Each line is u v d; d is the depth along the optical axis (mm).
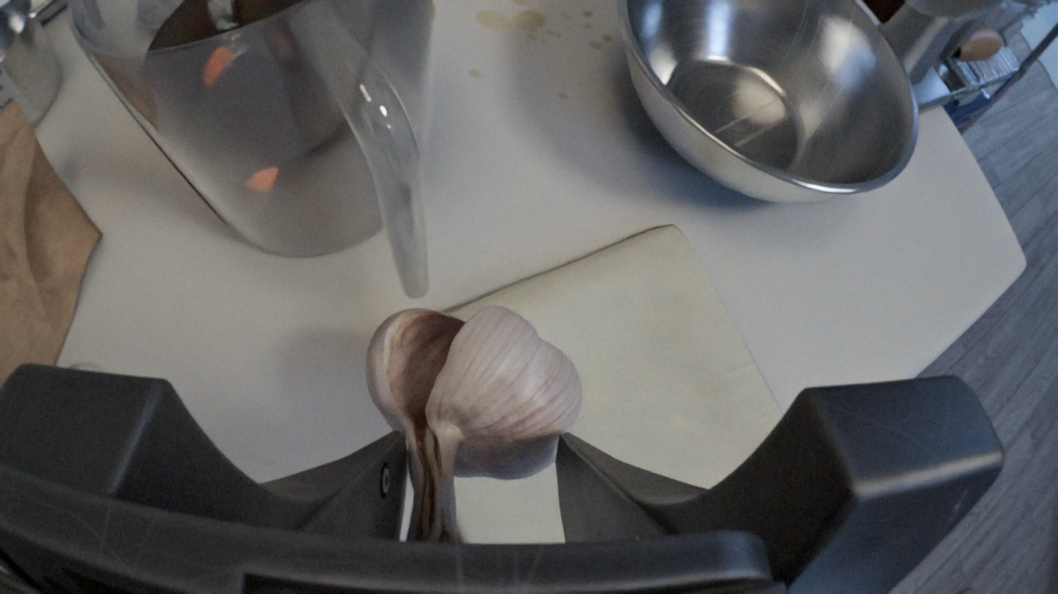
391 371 155
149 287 224
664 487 90
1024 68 732
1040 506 930
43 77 230
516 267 239
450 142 255
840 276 251
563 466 139
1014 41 1496
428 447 148
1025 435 987
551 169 254
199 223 235
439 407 144
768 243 252
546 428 146
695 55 279
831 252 254
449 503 137
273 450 209
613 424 217
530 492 207
